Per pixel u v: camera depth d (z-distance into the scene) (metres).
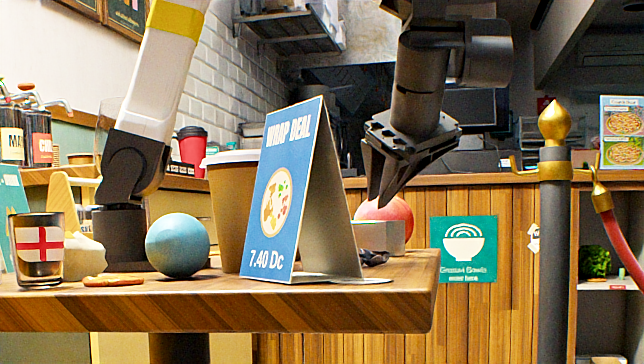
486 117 2.957
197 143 2.313
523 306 2.861
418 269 0.695
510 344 2.910
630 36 6.771
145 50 0.799
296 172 0.580
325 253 0.633
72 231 1.094
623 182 2.661
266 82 5.004
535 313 2.851
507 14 6.609
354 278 0.587
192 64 3.564
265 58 4.980
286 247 0.580
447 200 2.881
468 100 2.989
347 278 0.589
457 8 6.343
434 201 2.898
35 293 0.607
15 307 0.612
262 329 0.550
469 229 2.872
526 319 2.866
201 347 0.914
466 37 0.759
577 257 2.764
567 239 1.198
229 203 0.718
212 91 3.871
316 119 0.558
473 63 0.761
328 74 6.280
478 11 6.292
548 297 1.219
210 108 3.842
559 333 1.222
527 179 2.745
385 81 7.534
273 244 0.603
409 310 0.514
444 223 2.898
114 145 0.812
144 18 2.956
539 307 1.240
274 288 0.552
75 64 2.446
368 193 0.912
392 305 0.517
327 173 0.586
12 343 1.639
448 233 2.900
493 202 2.828
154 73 0.803
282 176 0.602
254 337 3.207
